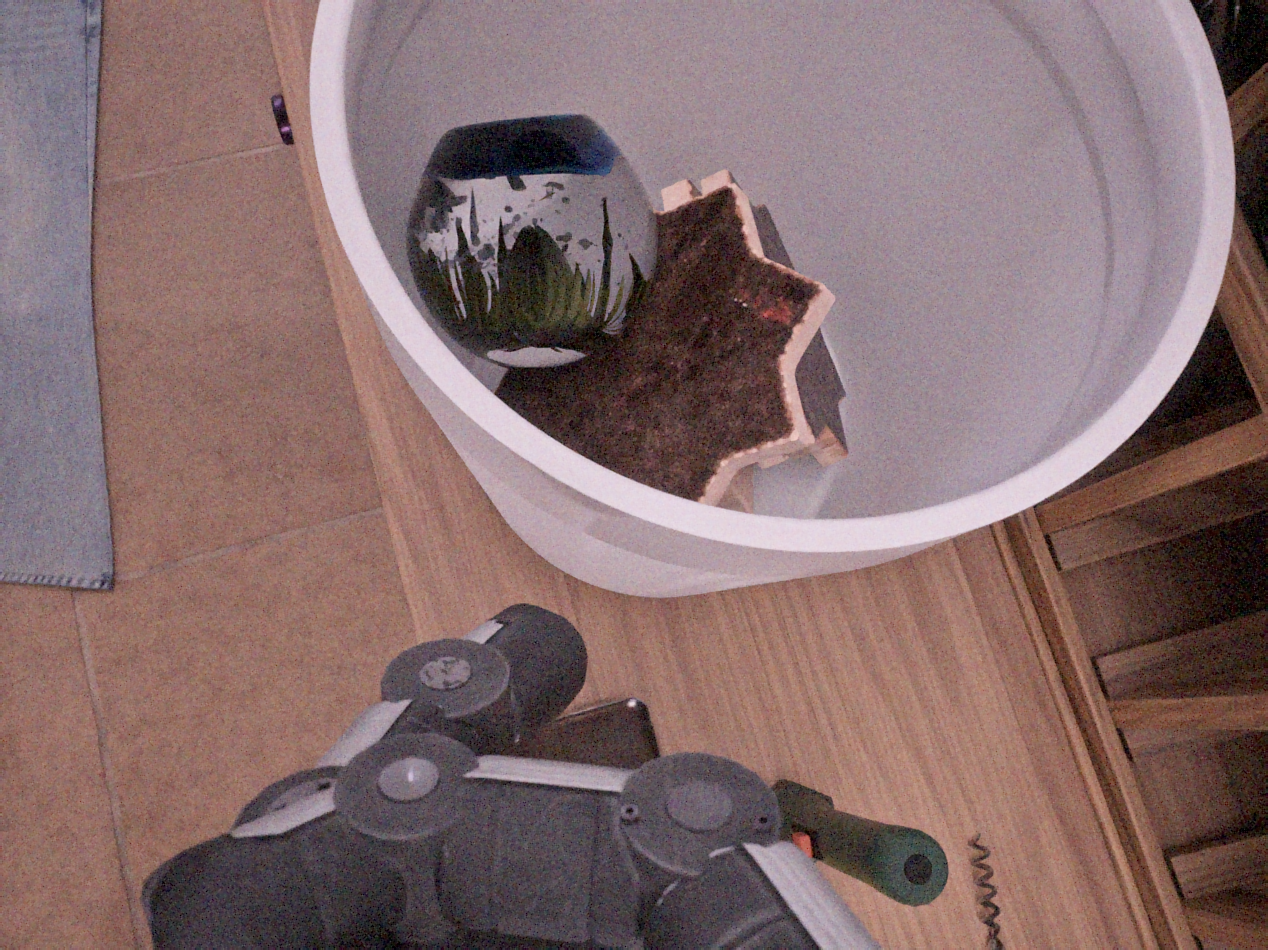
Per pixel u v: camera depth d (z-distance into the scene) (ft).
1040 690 1.681
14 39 4.764
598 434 1.230
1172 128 0.912
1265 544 1.790
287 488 4.437
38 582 4.199
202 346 4.545
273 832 0.423
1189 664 1.609
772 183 1.558
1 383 4.380
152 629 4.237
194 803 4.095
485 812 0.434
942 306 1.379
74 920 3.943
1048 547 1.743
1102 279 1.036
